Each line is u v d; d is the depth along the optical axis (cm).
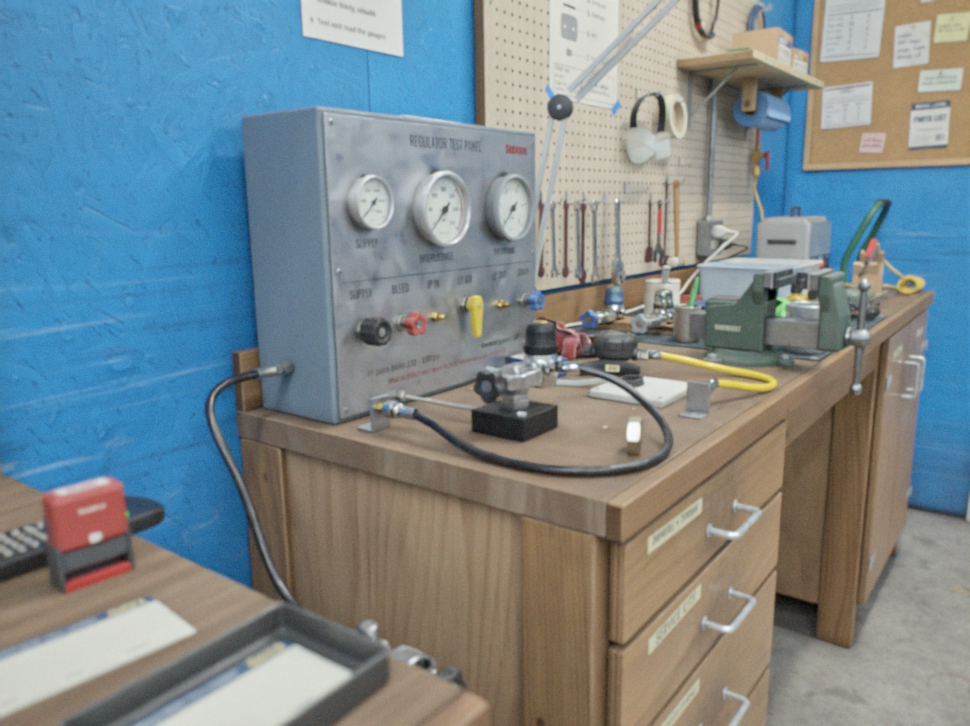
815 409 141.7
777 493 120.6
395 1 123.7
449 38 135.4
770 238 238.6
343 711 42.1
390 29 123.4
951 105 265.2
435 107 134.4
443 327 113.9
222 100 100.9
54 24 83.6
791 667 196.0
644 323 155.4
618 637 77.9
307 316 98.4
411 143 104.1
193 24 96.5
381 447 90.5
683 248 222.8
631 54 185.0
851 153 286.5
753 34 219.0
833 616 204.6
